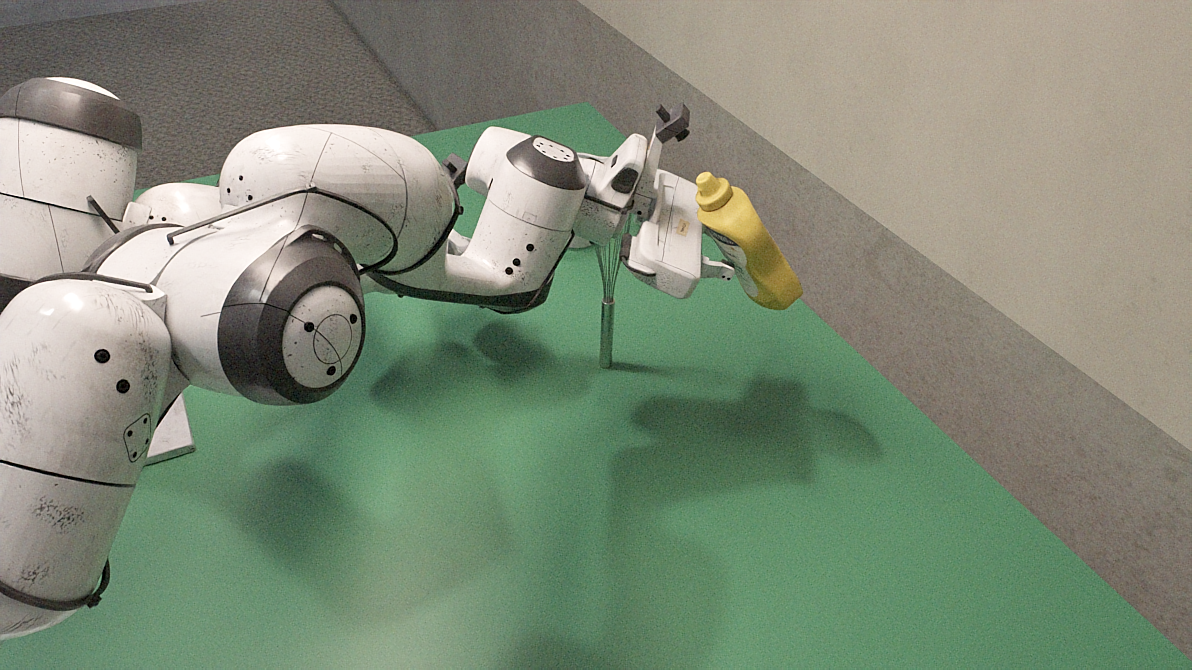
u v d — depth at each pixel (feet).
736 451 3.910
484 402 4.092
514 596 3.319
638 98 6.539
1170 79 3.138
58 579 1.652
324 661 3.098
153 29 13.644
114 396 1.696
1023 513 3.698
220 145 10.995
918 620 3.297
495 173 3.038
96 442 1.672
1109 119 3.378
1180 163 3.190
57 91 2.393
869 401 4.179
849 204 4.817
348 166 2.133
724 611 3.299
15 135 2.380
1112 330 3.621
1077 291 3.714
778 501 3.704
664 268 3.173
